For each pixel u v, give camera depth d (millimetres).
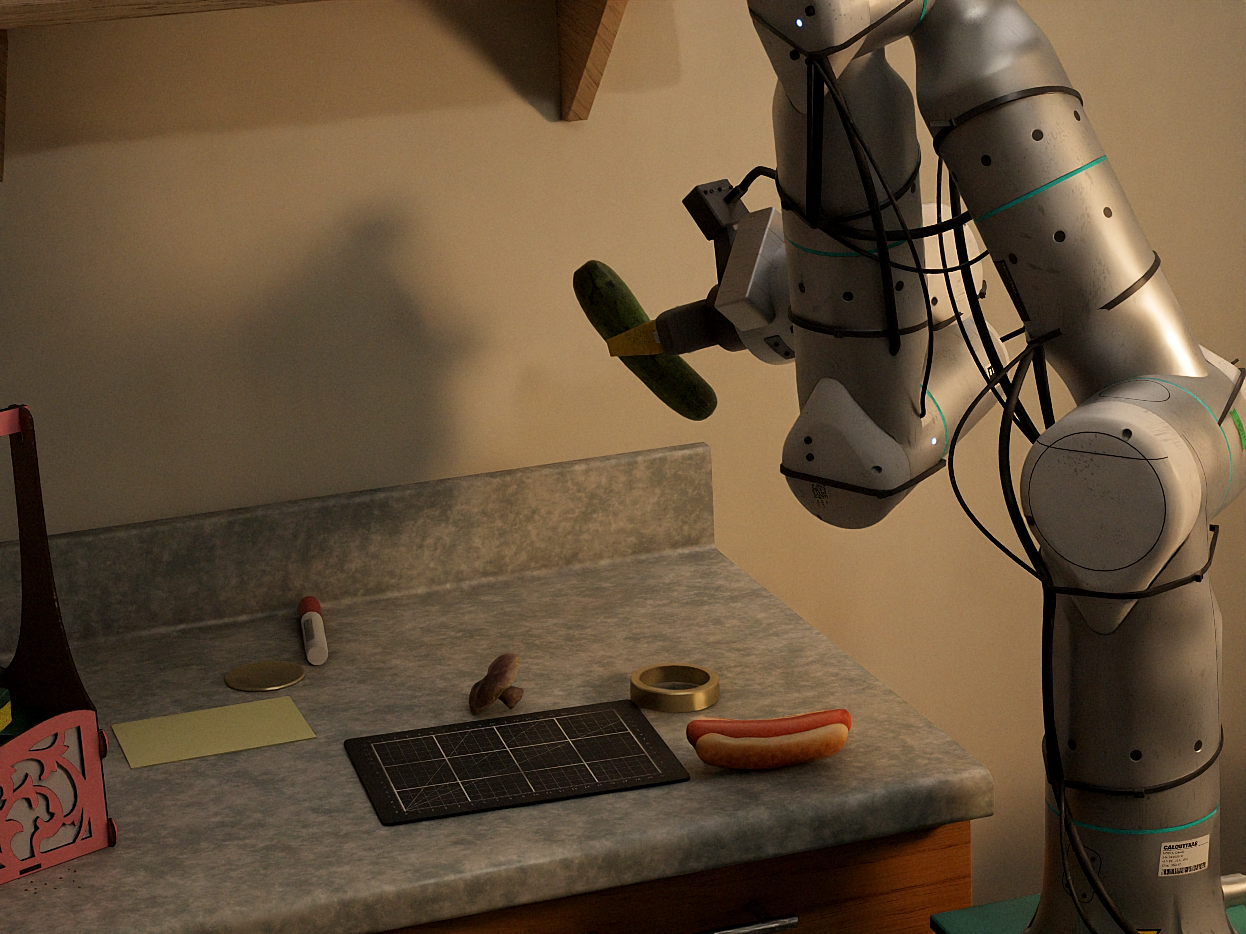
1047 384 2047
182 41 2476
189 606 2591
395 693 2421
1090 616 1991
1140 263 2025
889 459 2191
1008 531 2870
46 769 2098
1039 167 2010
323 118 2534
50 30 2437
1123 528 1951
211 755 2307
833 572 2818
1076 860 2057
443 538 2654
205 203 2520
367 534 2628
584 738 2299
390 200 2573
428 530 2647
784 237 2161
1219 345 2893
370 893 2061
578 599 2625
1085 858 2018
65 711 2102
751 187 2683
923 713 2894
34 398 2516
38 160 2463
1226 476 2003
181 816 2195
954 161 2043
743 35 2641
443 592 2659
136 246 2510
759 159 2678
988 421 2830
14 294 2486
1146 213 2827
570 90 2568
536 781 2220
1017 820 2964
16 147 2454
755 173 2369
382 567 2642
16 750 2078
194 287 2536
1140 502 1939
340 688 2438
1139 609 1979
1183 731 2012
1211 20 2794
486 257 2617
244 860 2112
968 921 2176
